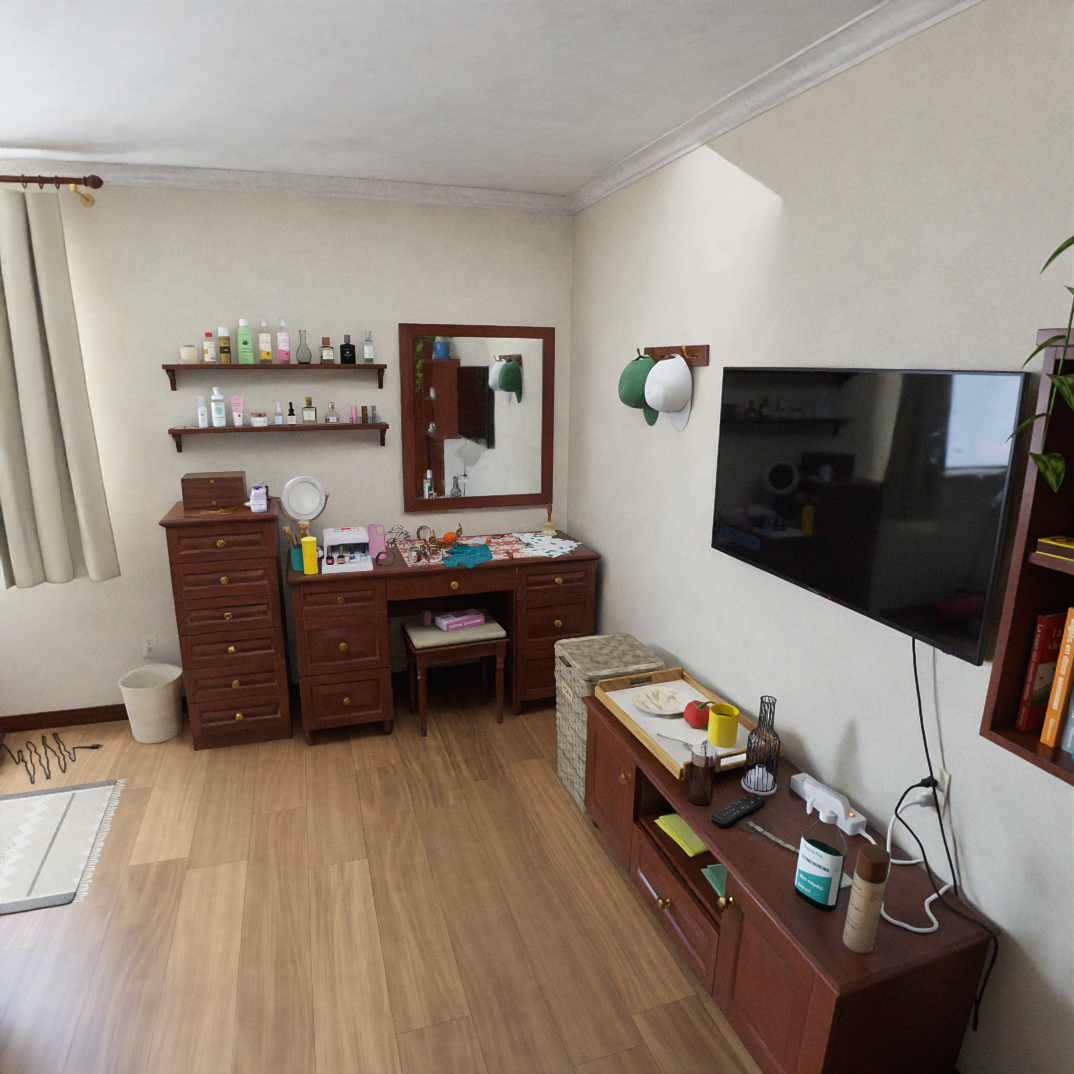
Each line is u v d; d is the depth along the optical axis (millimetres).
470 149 2459
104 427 2791
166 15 1452
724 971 1571
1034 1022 1253
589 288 3087
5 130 2126
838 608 1735
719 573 2247
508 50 1663
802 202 1750
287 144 2384
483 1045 1590
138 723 2848
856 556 1585
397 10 1464
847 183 1598
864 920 1244
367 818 2434
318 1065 1526
